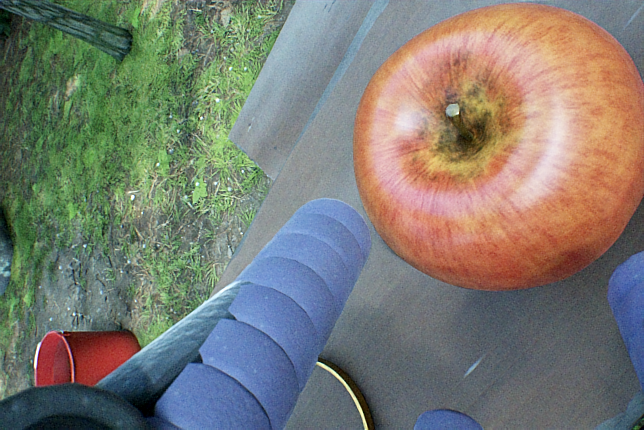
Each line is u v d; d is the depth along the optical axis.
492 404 0.125
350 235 0.063
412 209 0.083
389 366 0.144
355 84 0.160
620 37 0.113
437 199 0.081
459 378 0.131
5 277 2.252
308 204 0.068
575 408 0.113
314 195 0.168
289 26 0.623
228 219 1.302
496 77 0.077
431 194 0.082
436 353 0.135
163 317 1.457
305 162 0.172
